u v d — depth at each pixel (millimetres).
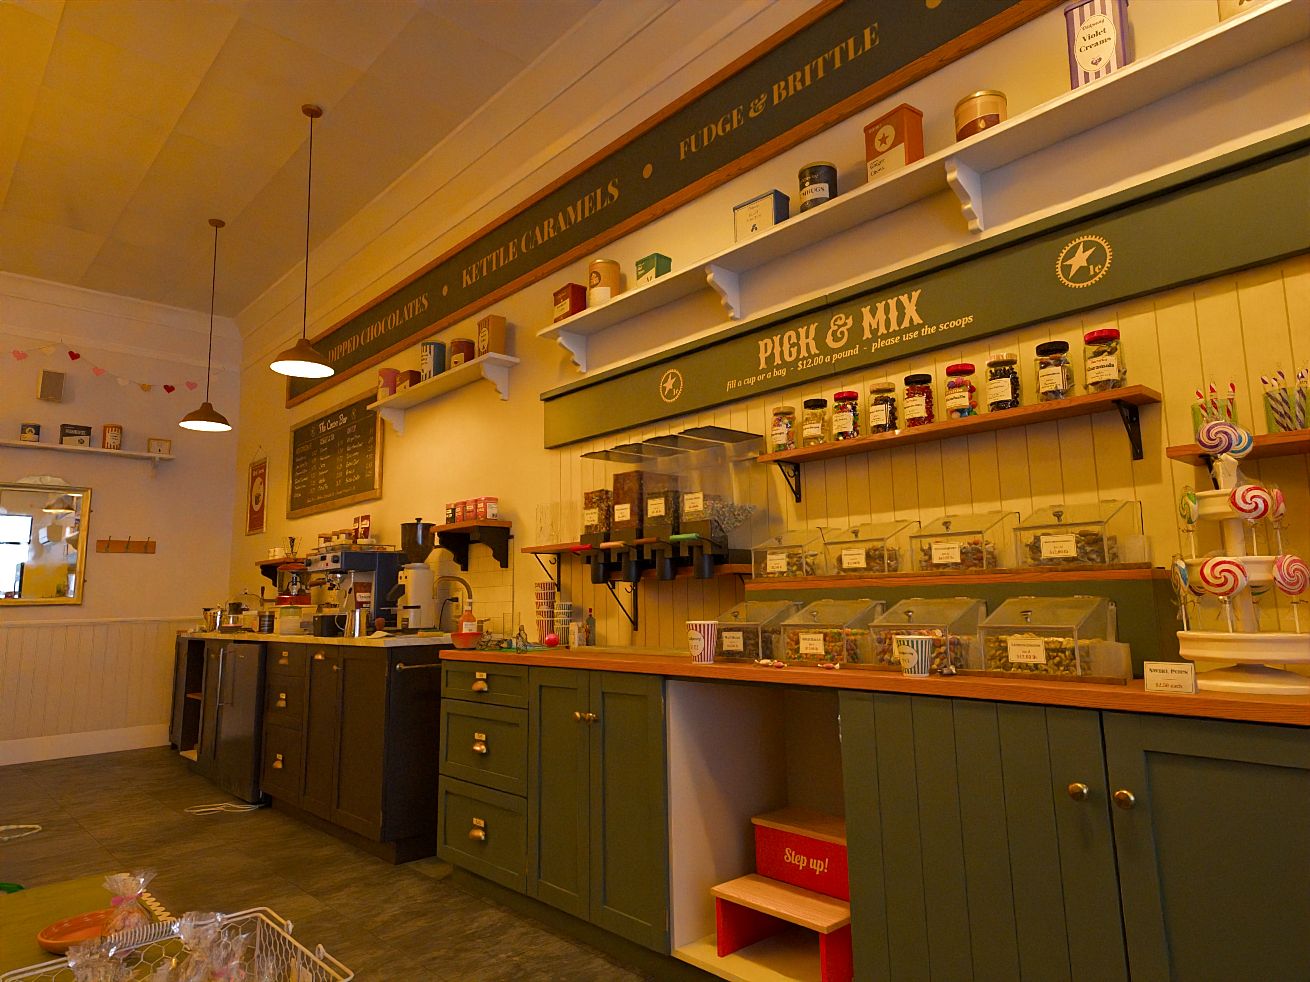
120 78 4122
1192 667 1451
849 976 2026
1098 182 2140
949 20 2478
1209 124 1971
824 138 2808
